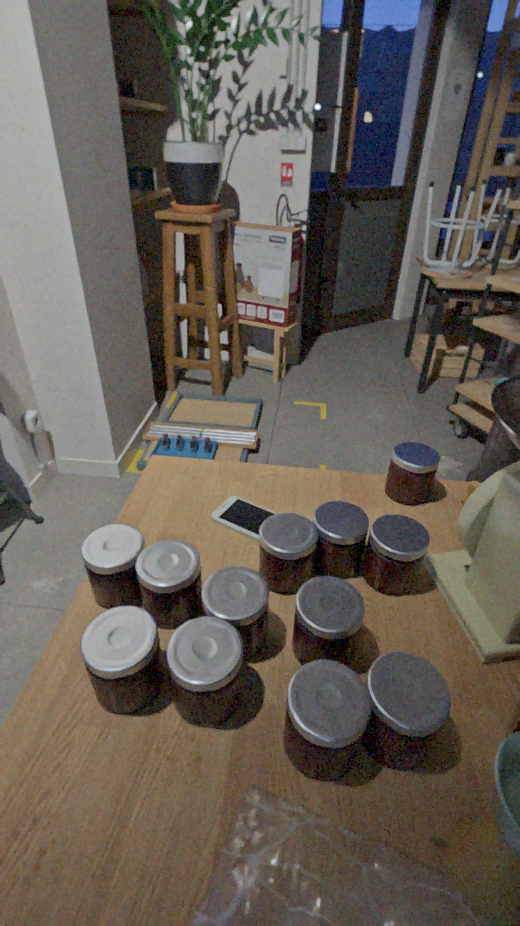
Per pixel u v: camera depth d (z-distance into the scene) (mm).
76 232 1664
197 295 2960
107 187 1873
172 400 2913
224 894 406
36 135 1476
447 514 859
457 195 2724
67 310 1796
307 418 2768
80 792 482
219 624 544
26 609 1611
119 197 1992
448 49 3258
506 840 359
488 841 403
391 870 436
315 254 3586
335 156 3250
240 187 2827
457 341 3450
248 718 548
